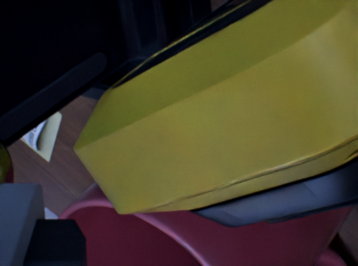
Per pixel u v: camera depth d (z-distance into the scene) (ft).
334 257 0.948
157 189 0.426
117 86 0.475
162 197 0.427
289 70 0.328
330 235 0.855
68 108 1.211
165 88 0.398
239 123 0.358
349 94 0.330
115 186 0.449
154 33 0.884
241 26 0.367
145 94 0.415
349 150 0.356
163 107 0.386
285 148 0.349
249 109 0.349
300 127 0.338
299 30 0.329
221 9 0.575
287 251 0.756
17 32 0.747
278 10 0.350
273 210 0.437
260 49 0.339
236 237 0.708
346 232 0.990
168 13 0.877
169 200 0.425
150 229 0.962
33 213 0.295
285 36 0.332
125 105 0.430
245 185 0.398
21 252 0.268
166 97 0.390
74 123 1.224
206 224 0.699
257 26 0.354
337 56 0.328
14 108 0.764
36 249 0.280
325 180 0.390
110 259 0.906
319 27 0.325
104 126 0.437
